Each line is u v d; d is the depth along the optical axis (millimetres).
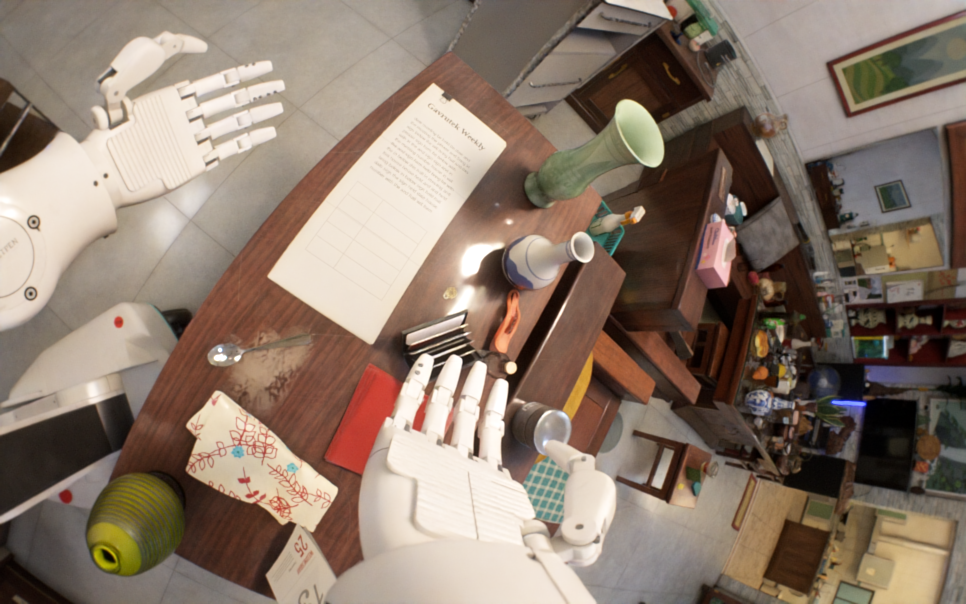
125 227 757
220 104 200
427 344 450
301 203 406
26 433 213
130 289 771
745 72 1328
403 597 52
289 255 397
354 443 422
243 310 367
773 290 1848
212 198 922
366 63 1193
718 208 997
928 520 2638
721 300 2257
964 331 1277
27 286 76
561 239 615
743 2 1028
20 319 74
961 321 1270
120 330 527
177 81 814
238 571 324
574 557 116
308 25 1060
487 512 118
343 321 429
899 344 2050
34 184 73
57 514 520
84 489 428
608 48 1050
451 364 232
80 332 467
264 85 219
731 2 1063
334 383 420
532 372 595
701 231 921
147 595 654
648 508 1932
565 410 721
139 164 147
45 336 581
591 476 151
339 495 410
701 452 1571
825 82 1073
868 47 778
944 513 1198
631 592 1873
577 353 647
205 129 199
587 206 653
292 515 361
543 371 606
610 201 1566
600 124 1748
